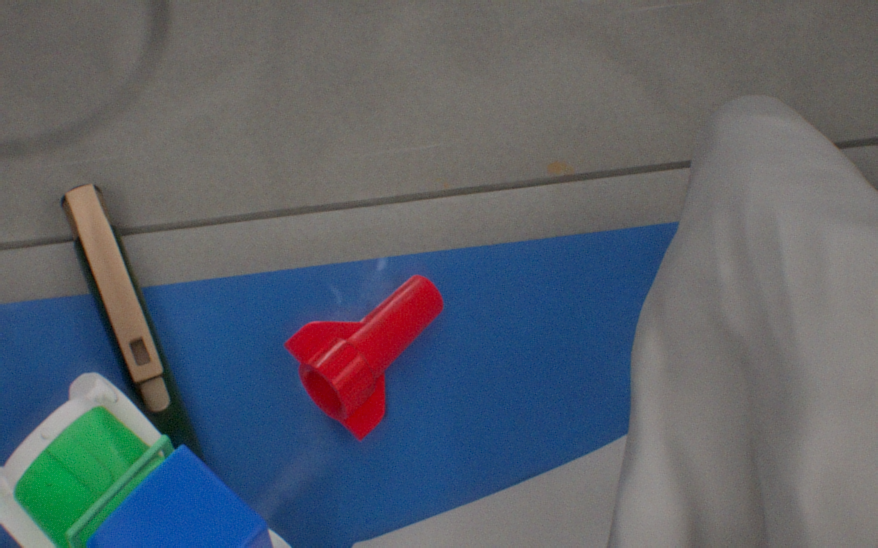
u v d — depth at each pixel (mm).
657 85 416
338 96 414
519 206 402
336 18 424
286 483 371
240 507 321
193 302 390
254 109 413
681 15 425
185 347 385
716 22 424
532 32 422
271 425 377
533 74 417
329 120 412
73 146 408
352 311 389
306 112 413
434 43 421
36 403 379
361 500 370
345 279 392
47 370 383
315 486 371
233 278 392
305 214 402
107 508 337
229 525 320
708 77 417
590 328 387
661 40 421
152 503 322
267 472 372
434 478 372
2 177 405
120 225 400
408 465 373
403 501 369
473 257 395
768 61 419
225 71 417
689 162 408
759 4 426
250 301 390
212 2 426
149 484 323
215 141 409
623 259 395
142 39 421
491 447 375
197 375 382
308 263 395
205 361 383
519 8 426
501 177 405
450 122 411
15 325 387
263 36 422
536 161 407
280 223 400
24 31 422
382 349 374
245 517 321
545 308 389
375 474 372
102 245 383
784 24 423
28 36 422
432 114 412
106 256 382
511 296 390
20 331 387
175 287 391
